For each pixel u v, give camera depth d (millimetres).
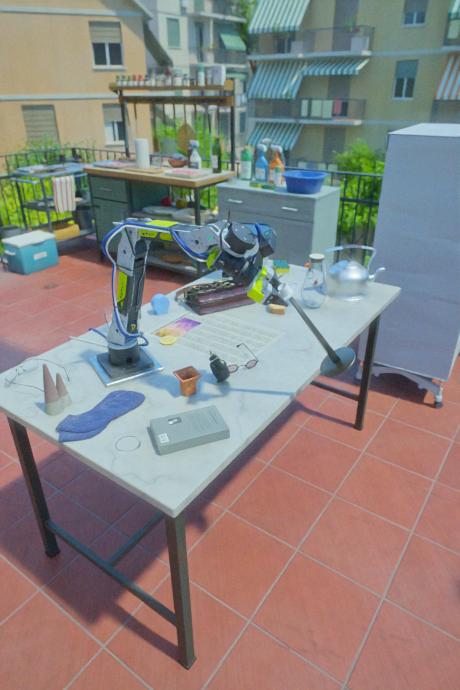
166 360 1529
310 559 1743
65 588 1650
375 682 1383
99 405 1294
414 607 1580
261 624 1534
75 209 5175
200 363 1511
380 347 2568
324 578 1675
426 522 1886
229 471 2144
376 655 1448
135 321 1419
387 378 2810
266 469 2153
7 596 1626
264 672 1409
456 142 1987
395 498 1996
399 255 2313
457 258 2179
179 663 1433
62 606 1593
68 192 4595
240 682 1386
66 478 2113
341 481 2084
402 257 2309
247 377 1436
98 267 4577
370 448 2271
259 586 1650
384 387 2727
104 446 1166
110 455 1138
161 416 1270
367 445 2292
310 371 1463
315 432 2381
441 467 2157
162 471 1089
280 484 2071
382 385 2745
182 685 1380
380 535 1833
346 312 1840
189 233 1101
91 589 1646
